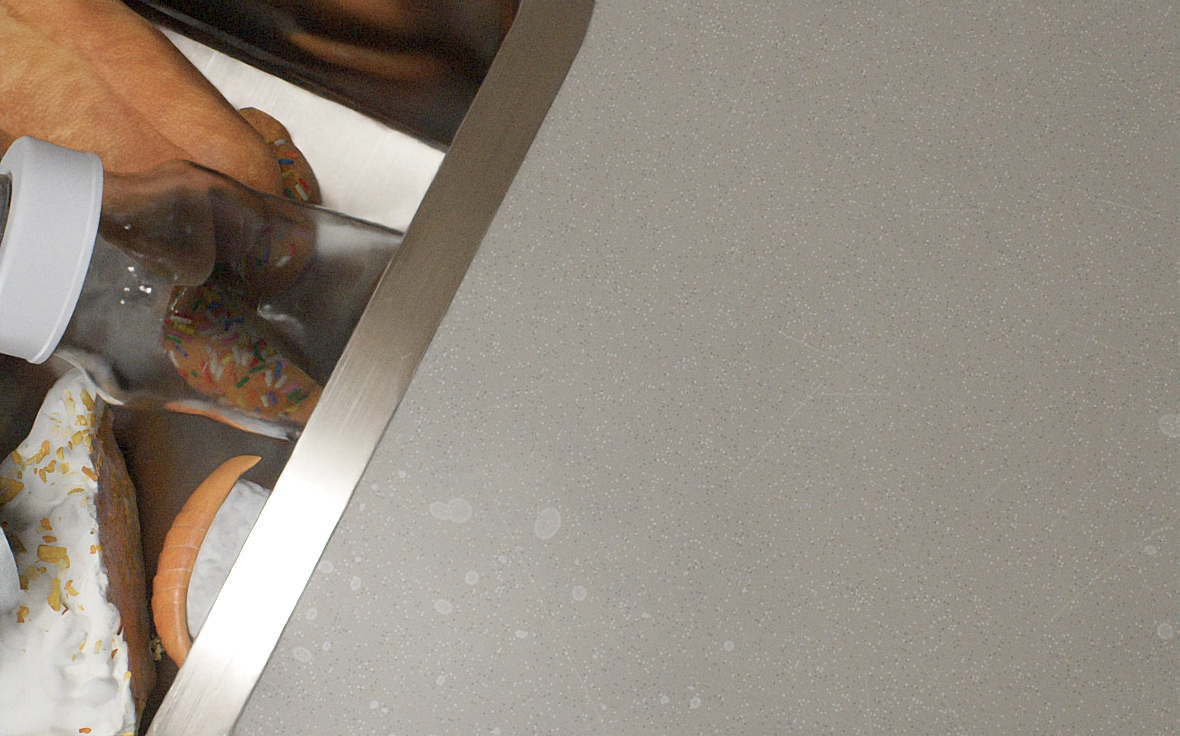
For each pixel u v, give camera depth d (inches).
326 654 15.23
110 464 22.10
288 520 15.41
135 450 23.39
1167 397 15.68
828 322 15.80
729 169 16.07
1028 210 16.00
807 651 15.24
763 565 15.39
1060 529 15.45
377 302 15.79
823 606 15.32
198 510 22.02
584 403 15.66
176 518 22.22
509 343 15.76
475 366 15.72
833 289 15.86
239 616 15.25
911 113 16.18
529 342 15.76
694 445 15.59
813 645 15.25
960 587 15.35
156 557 23.12
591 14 16.33
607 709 15.15
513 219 15.98
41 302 18.24
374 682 15.19
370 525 15.44
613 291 15.85
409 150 24.19
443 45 20.35
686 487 15.51
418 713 15.14
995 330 15.79
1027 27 16.34
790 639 15.26
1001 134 16.14
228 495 22.24
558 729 15.11
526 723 15.12
